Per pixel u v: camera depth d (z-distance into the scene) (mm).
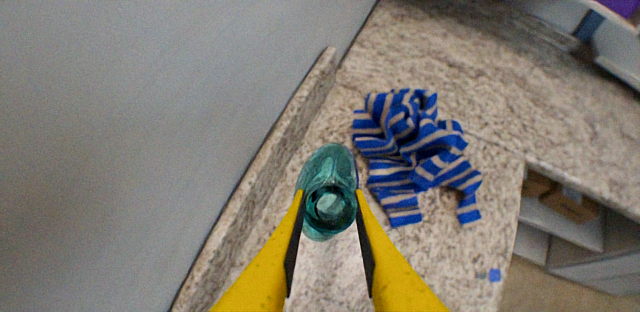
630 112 531
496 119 516
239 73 275
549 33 632
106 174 158
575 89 562
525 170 777
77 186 136
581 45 594
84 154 136
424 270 390
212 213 327
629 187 428
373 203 443
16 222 95
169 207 241
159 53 168
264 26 280
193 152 251
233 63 258
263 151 378
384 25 650
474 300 362
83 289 153
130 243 199
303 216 140
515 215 422
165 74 182
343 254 406
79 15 101
